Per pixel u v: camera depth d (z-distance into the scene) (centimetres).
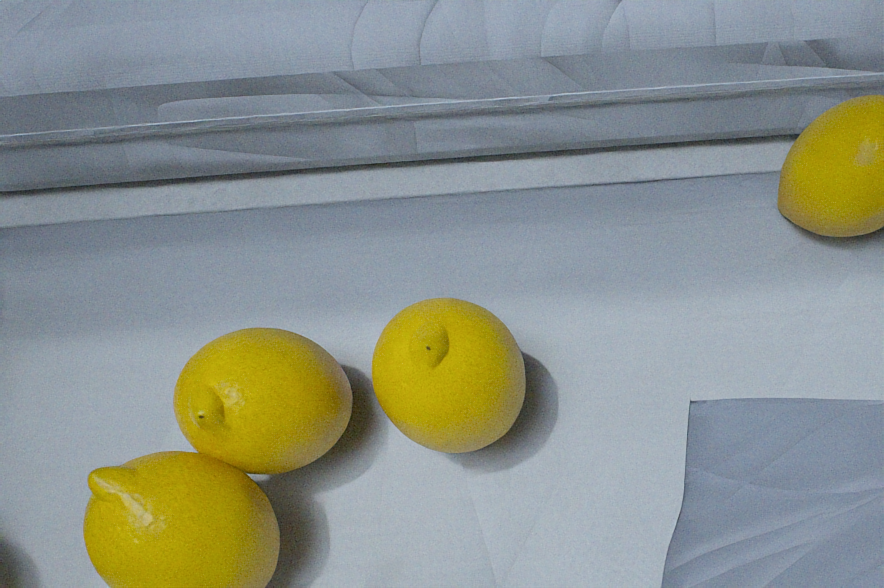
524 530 35.4
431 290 40.0
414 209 48.8
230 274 40.4
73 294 40.0
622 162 60.0
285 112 52.8
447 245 41.0
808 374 38.2
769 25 50.0
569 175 59.6
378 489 36.1
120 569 28.4
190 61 48.8
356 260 40.7
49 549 35.1
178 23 48.3
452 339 30.4
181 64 48.9
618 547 35.1
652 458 36.7
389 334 31.1
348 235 41.6
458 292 40.0
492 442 34.0
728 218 41.6
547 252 40.8
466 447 32.6
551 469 36.5
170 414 37.5
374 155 57.3
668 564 30.9
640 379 38.2
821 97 55.7
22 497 36.0
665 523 35.5
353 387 38.0
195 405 29.6
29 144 53.0
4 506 35.9
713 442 36.6
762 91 54.3
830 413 36.4
